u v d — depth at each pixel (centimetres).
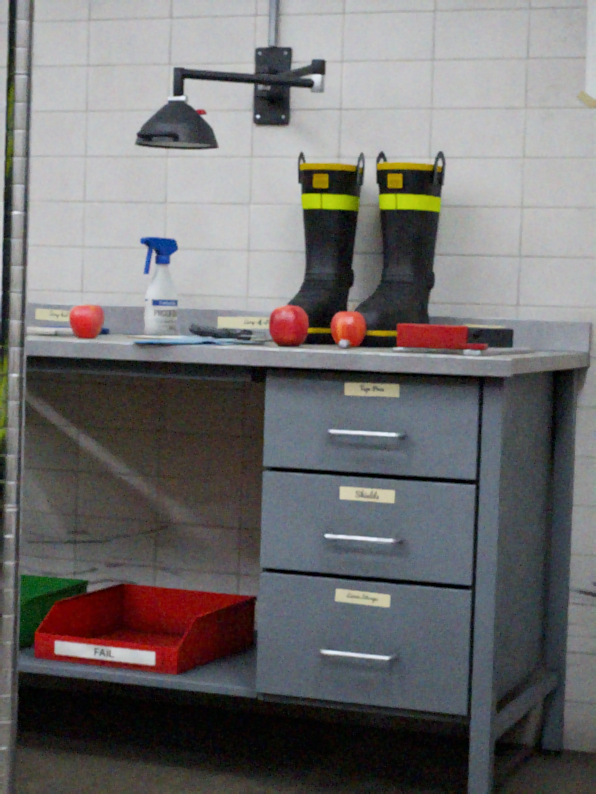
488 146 408.9
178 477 438.7
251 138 428.8
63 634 397.5
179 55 434.3
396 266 396.6
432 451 341.5
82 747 395.7
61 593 413.2
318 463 349.5
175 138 371.3
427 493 342.1
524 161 406.3
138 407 441.6
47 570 452.0
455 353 344.2
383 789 369.2
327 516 349.3
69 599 399.2
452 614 341.3
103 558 446.4
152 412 440.3
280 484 352.4
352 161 420.2
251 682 369.2
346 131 420.4
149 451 441.0
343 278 406.0
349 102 420.0
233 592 434.7
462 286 412.2
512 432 363.7
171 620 418.4
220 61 430.7
